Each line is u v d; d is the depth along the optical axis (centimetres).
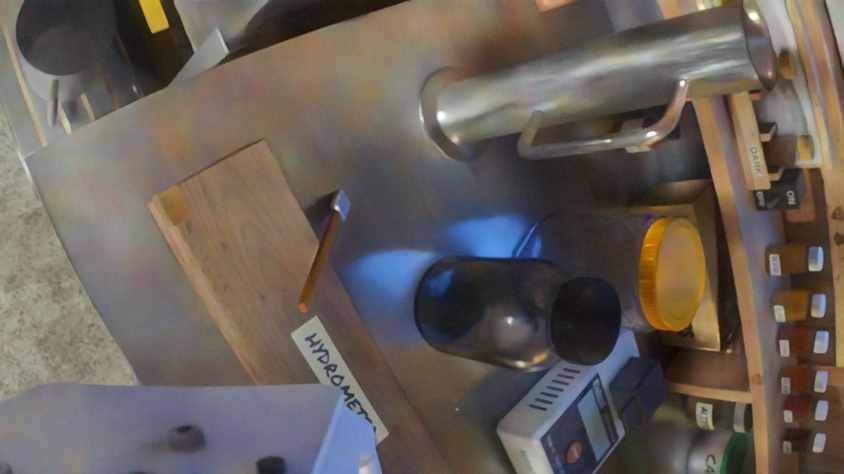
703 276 43.8
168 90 31.8
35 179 26.5
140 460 7.2
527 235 51.6
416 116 43.9
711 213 59.2
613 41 31.8
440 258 45.0
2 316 88.4
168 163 31.8
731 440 69.8
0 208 89.2
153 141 31.2
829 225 53.9
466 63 47.5
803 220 64.5
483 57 48.8
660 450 68.0
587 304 32.8
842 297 55.9
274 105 36.4
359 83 40.7
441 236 45.1
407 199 43.1
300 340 31.8
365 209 40.7
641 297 39.6
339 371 33.3
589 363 32.8
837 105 47.4
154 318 30.9
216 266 28.8
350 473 9.7
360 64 40.8
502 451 48.9
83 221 28.4
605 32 61.7
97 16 71.2
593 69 32.6
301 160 37.6
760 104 48.5
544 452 44.2
